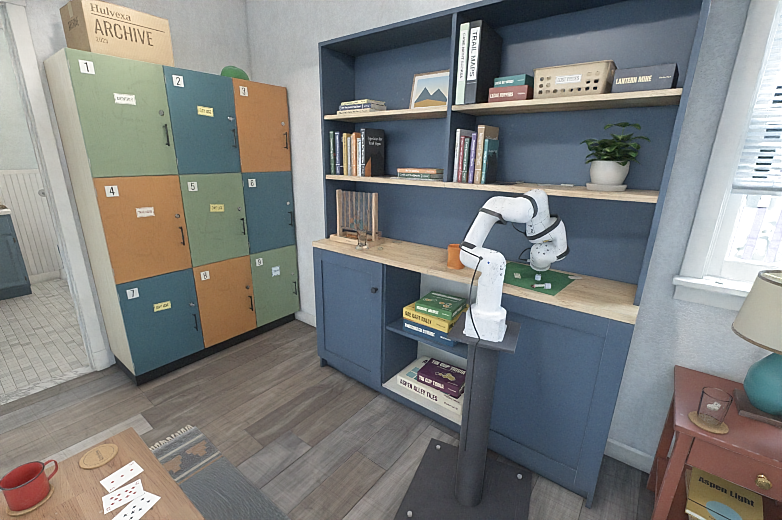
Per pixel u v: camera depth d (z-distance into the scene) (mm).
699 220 1294
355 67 2080
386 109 2012
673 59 1238
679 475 1122
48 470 1040
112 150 1781
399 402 2032
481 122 1698
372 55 1990
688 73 1036
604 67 1196
